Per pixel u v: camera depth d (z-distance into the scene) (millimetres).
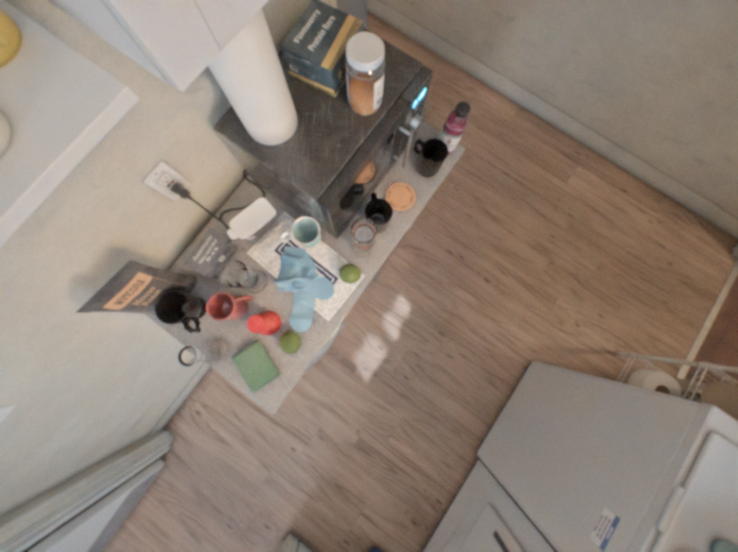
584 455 1064
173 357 1265
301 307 855
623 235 1850
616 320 1765
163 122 600
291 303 859
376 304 1772
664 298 1788
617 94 1601
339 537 1573
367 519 1588
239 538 1570
